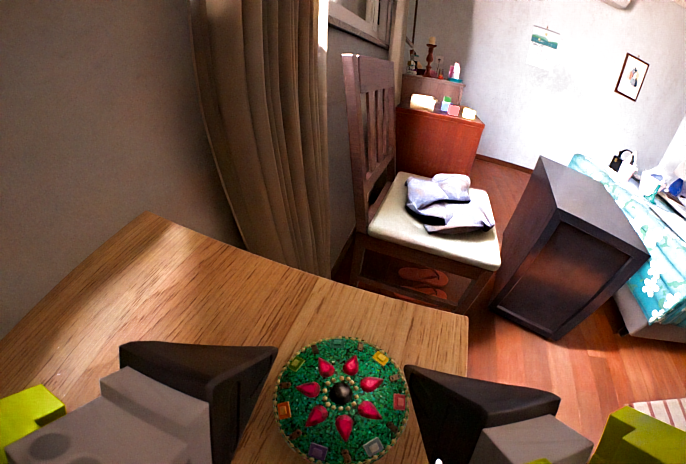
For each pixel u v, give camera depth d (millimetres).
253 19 166
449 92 1195
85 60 92
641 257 394
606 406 480
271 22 191
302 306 129
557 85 1620
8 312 63
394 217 689
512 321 865
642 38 873
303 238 424
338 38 516
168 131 204
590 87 1455
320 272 571
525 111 1934
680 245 447
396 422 63
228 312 121
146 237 166
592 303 562
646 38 848
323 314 126
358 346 85
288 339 112
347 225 1112
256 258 157
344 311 128
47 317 84
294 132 304
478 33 1646
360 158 548
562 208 533
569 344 739
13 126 57
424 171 989
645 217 656
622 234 448
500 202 1701
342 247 1118
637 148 1492
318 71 341
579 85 1505
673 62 791
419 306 132
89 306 102
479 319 892
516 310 815
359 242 714
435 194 690
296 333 116
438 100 1249
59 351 71
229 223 351
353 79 434
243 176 273
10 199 65
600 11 966
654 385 456
